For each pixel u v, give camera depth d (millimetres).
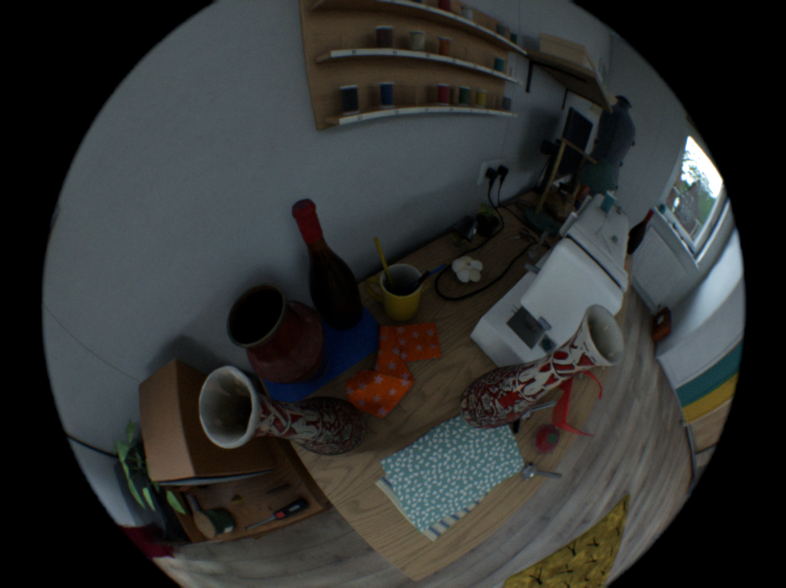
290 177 278
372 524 254
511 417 243
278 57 115
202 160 164
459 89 260
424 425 357
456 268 507
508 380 236
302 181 297
